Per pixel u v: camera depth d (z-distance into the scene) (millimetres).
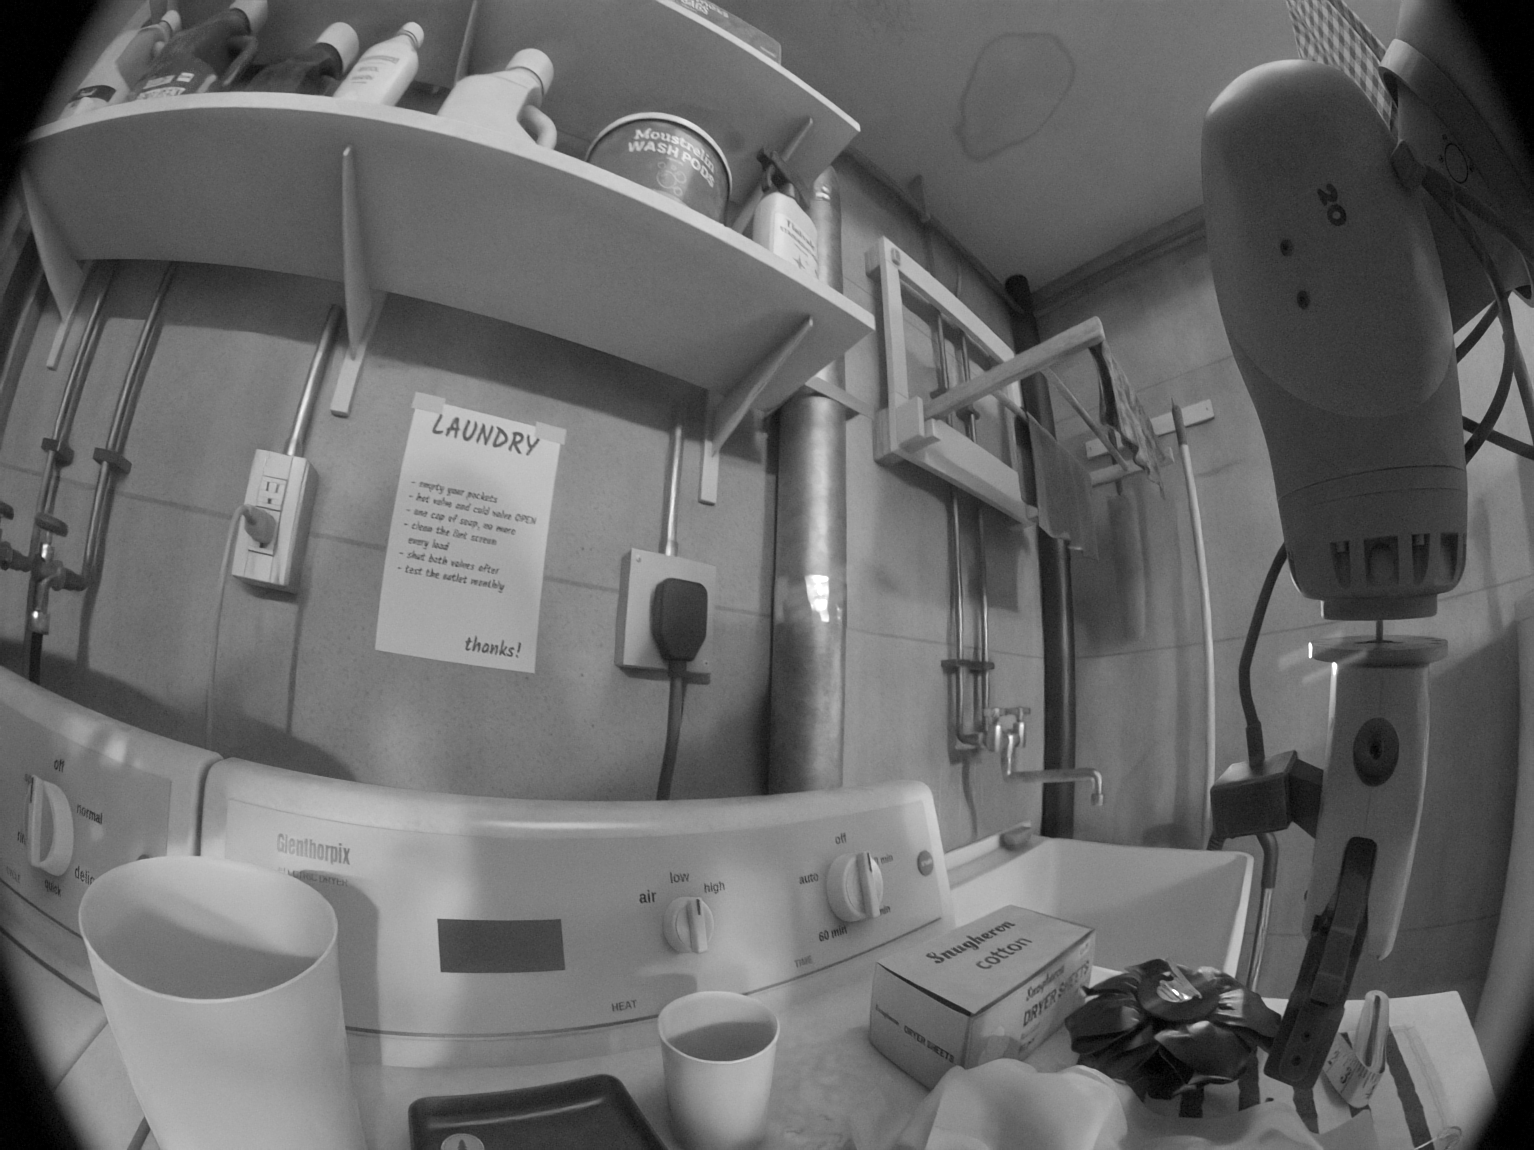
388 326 437
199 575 281
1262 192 95
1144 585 1063
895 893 438
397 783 408
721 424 655
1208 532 919
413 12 309
